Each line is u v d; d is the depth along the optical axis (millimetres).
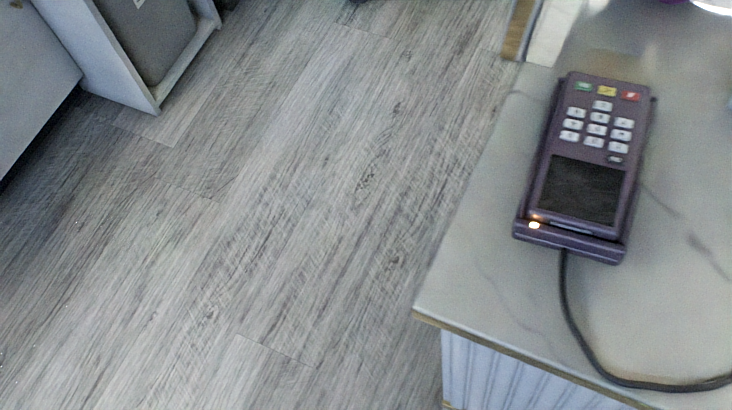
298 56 1738
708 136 642
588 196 578
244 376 1359
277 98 1681
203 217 1543
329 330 1385
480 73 1650
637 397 539
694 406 531
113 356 1408
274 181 1568
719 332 555
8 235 1577
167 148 1645
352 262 1450
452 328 591
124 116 1707
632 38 705
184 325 1424
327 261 1458
